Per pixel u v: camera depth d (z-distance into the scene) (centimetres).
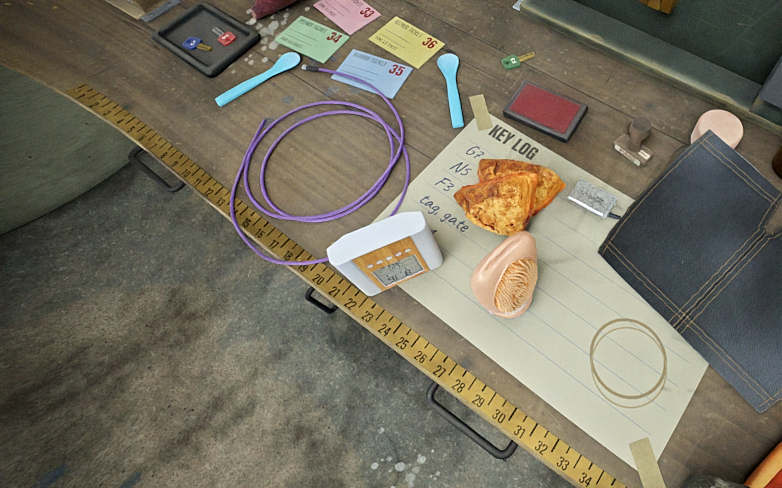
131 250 151.6
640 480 43.8
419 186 58.8
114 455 124.9
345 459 123.7
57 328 140.4
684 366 48.8
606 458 44.8
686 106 65.1
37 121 144.5
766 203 57.3
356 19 72.7
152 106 64.9
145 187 163.0
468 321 50.9
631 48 67.8
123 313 141.8
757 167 60.4
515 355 49.2
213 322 140.6
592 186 58.2
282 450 124.3
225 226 156.0
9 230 155.1
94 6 74.2
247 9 74.3
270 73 67.0
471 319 51.0
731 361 48.7
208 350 136.6
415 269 51.9
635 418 46.4
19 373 135.4
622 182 59.3
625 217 56.1
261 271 148.6
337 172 59.8
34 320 141.8
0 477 125.5
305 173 59.7
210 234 154.5
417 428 127.6
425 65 68.5
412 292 52.4
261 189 58.6
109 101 65.2
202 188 58.5
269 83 66.8
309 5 74.6
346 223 56.4
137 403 130.0
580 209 57.4
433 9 74.1
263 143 61.9
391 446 125.4
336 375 134.0
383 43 70.3
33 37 70.4
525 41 70.9
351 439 126.1
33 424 129.6
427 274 53.4
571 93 66.2
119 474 123.0
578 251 54.8
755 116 62.3
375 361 135.9
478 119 63.8
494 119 63.9
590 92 66.3
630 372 48.5
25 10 72.8
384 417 128.9
